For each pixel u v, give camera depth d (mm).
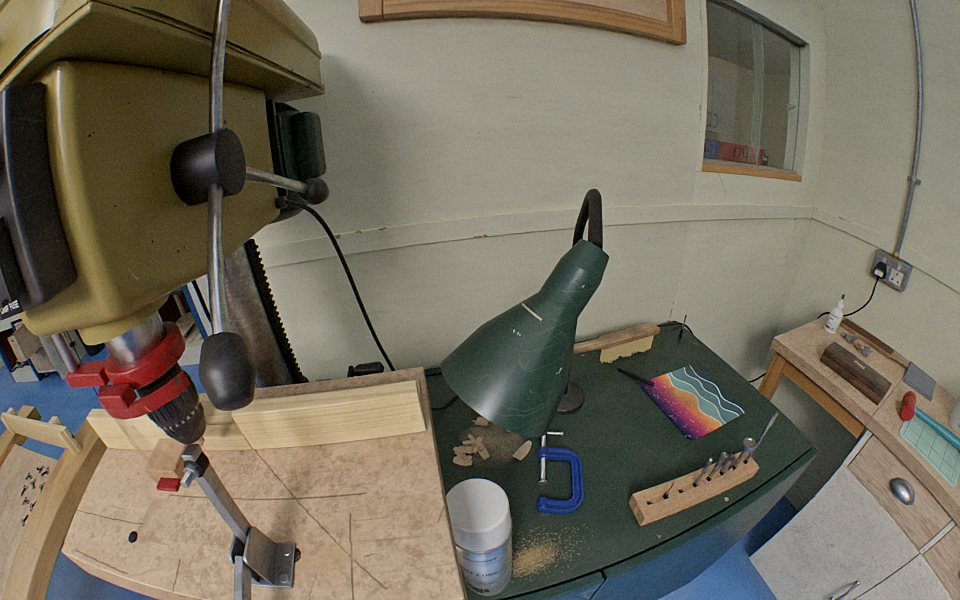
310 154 412
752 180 821
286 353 394
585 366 800
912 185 510
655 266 864
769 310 1123
